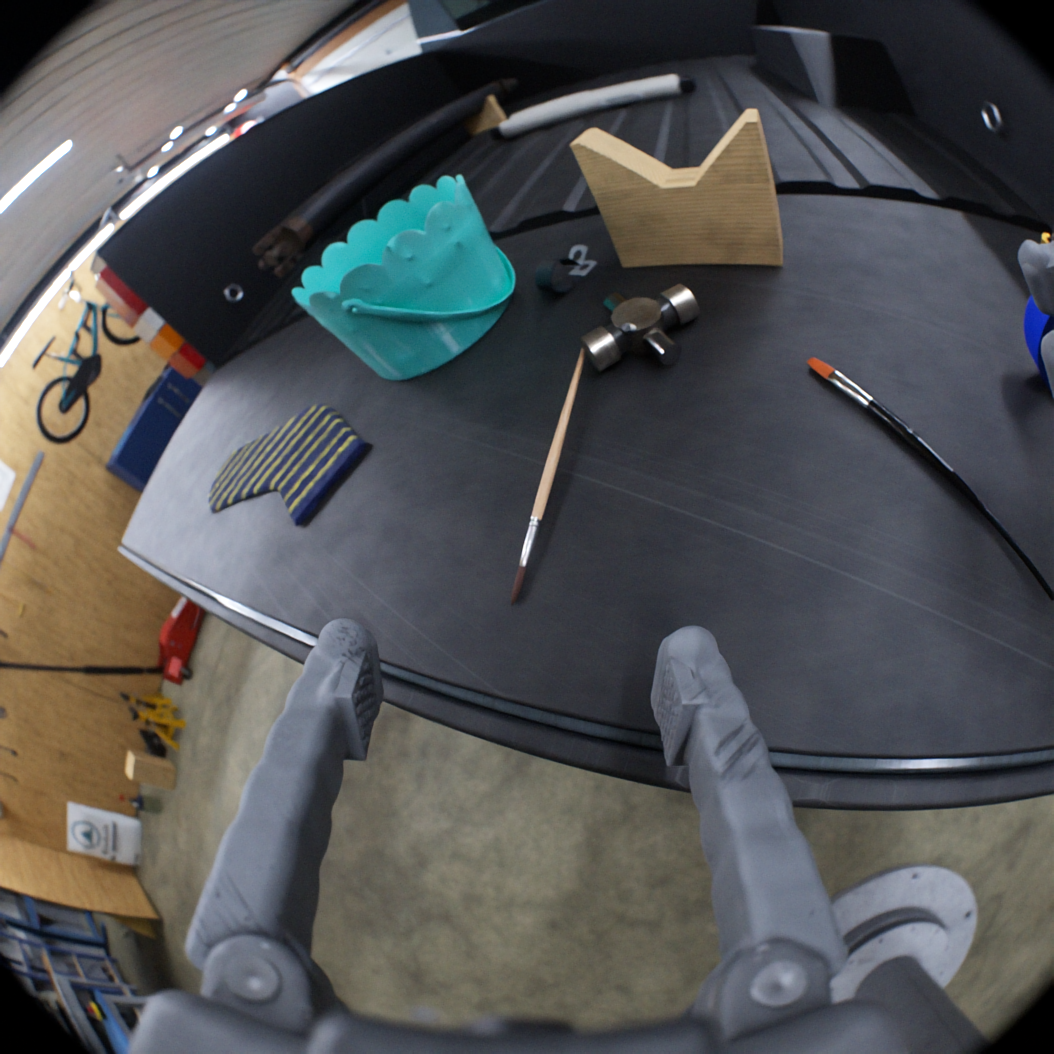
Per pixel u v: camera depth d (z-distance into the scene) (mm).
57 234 1915
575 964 730
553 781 1010
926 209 241
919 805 111
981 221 205
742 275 288
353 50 2918
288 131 891
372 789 1186
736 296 280
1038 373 145
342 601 297
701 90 672
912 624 148
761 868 59
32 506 1274
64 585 1473
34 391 1193
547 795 997
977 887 385
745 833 70
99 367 1402
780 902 51
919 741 124
